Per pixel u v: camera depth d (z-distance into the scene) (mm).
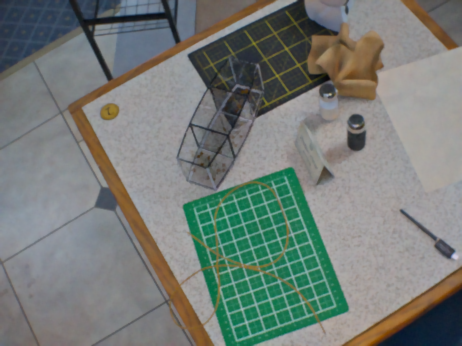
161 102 1463
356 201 1298
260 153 1373
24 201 2285
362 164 1331
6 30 2665
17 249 2205
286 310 1218
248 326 1214
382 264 1234
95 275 2126
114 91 1494
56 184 2297
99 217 2217
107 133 1446
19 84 2523
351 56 1350
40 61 2559
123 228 2188
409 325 1437
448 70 1402
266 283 1246
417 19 1474
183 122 1432
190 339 1992
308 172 1338
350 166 1333
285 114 1407
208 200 1339
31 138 2400
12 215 2267
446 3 2425
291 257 1262
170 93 1470
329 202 1305
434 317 1437
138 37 2375
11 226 2248
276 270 1255
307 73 1442
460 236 1236
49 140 2384
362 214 1284
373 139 1353
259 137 1390
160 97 1469
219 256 1282
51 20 2650
